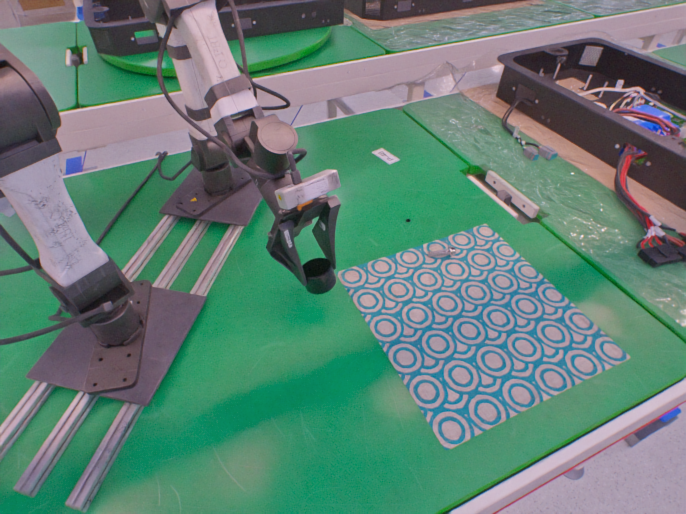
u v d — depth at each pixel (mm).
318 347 659
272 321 696
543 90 1125
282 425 572
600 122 1004
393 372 628
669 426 1356
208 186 876
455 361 639
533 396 598
